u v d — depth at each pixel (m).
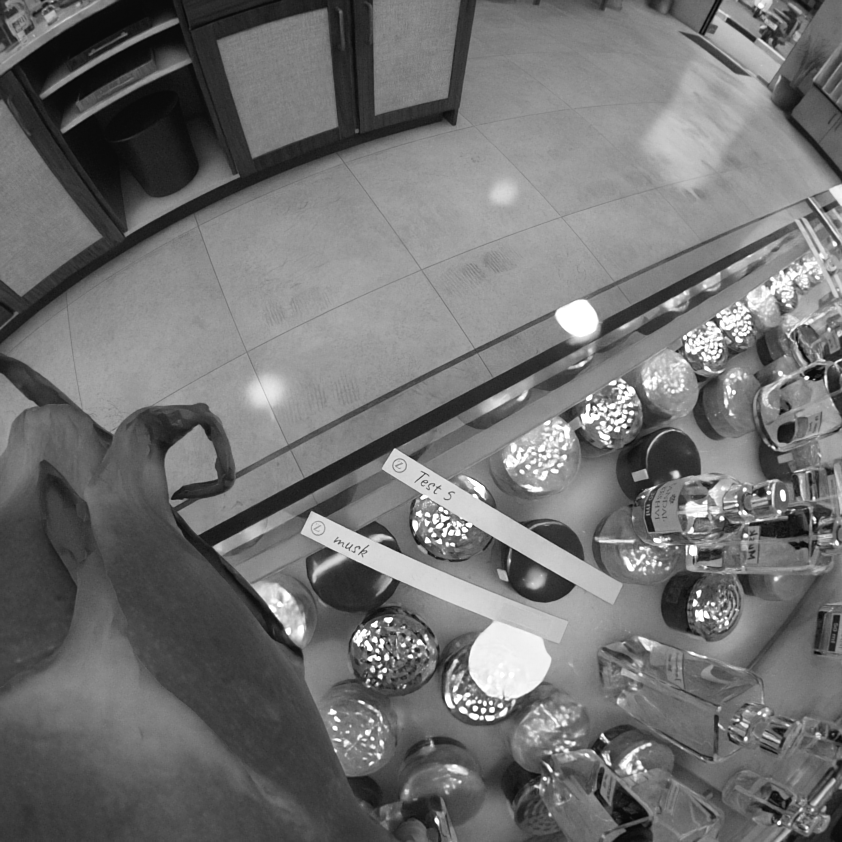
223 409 1.106
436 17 0.940
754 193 1.583
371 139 1.420
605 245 1.348
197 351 1.148
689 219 1.442
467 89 1.576
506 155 1.445
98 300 1.180
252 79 0.898
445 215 1.331
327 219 1.301
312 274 1.237
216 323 1.175
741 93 2.043
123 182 1.194
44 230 0.877
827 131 1.748
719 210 1.490
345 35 0.891
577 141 1.516
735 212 1.504
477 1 1.991
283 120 1.094
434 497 0.214
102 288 1.194
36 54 0.477
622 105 1.663
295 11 0.743
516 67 1.681
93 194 0.916
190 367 1.133
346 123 1.225
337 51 0.936
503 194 1.379
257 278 1.224
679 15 2.474
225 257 1.242
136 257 1.232
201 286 1.208
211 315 1.182
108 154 1.104
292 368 1.149
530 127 1.516
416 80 1.175
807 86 1.831
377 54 1.009
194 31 0.652
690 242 1.401
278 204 1.313
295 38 0.834
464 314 1.227
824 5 1.015
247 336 1.169
